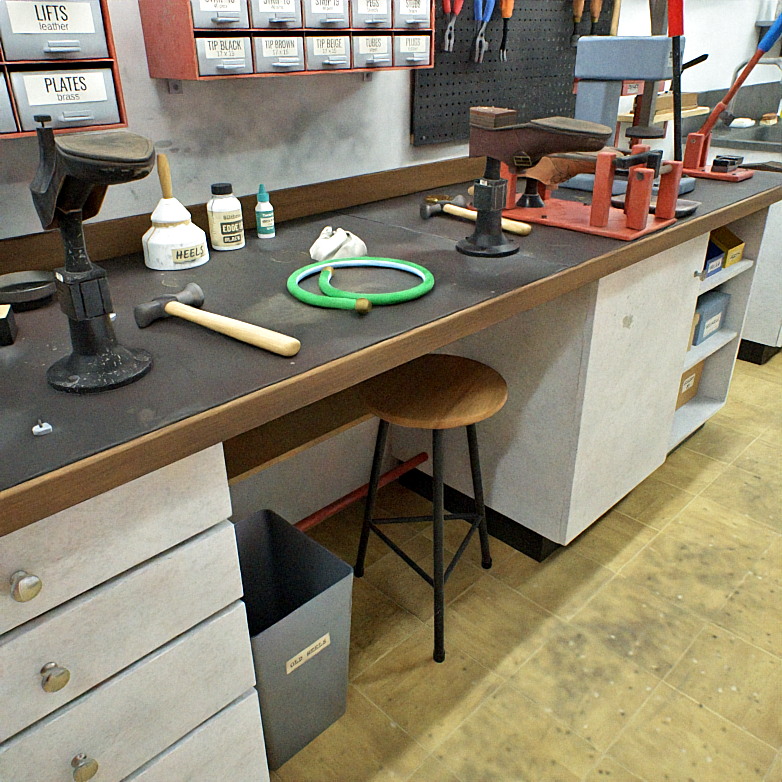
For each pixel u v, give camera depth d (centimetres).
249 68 124.8
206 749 103.2
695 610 169.1
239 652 101.6
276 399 84.1
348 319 103.0
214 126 141.3
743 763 133.5
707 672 152.6
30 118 100.0
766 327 285.3
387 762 134.5
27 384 84.6
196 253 126.6
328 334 97.9
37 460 69.3
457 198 163.9
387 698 147.5
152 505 82.6
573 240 141.4
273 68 128.2
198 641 95.0
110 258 132.9
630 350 165.8
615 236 141.5
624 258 137.0
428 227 152.3
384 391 143.6
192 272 124.7
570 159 146.2
